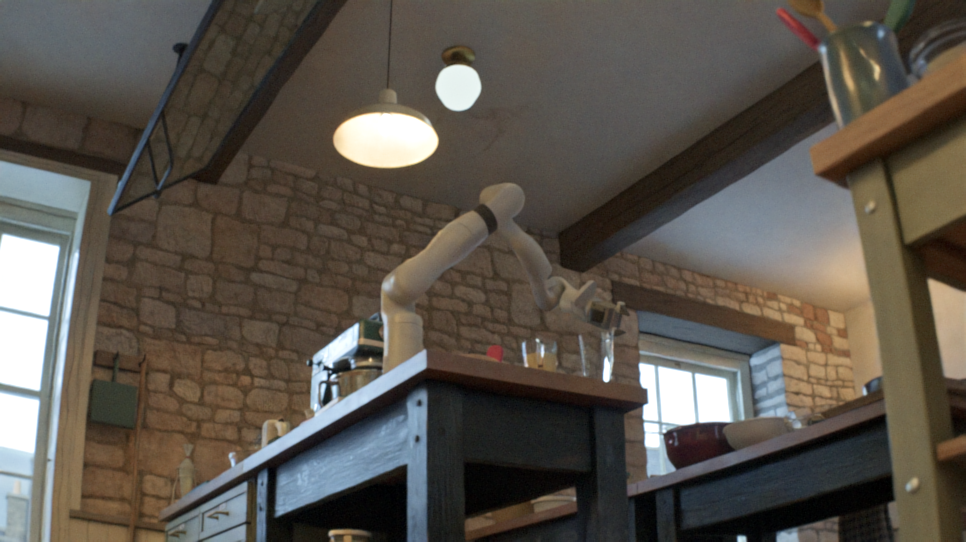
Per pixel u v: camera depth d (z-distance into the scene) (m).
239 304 4.793
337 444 2.411
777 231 6.077
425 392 2.007
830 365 7.115
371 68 4.443
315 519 2.845
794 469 2.738
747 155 4.759
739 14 4.070
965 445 0.925
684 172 5.127
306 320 4.959
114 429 4.212
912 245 1.059
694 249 6.314
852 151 1.103
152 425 4.325
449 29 4.188
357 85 4.566
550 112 4.819
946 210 1.010
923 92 1.014
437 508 1.920
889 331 1.042
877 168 1.099
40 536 4.121
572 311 2.698
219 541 3.081
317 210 5.216
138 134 4.791
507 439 2.090
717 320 6.572
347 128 3.654
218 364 4.616
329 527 2.873
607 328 2.611
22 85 4.365
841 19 4.061
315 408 2.972
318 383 2.762
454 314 5.459
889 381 1.028
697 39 4.251
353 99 4.675
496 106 4.764
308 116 4.799
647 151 5.171
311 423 2.450
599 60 4.413
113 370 4.236
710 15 4.085
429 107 4.760
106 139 4.680
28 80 4.332
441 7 4.045
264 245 4.976
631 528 3.295
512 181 5.461
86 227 4.400
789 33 4.181
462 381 2.043
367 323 2.805
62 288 4.614
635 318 6.171
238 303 4.790
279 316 4.883
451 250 2.477
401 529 2.945
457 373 1.993
